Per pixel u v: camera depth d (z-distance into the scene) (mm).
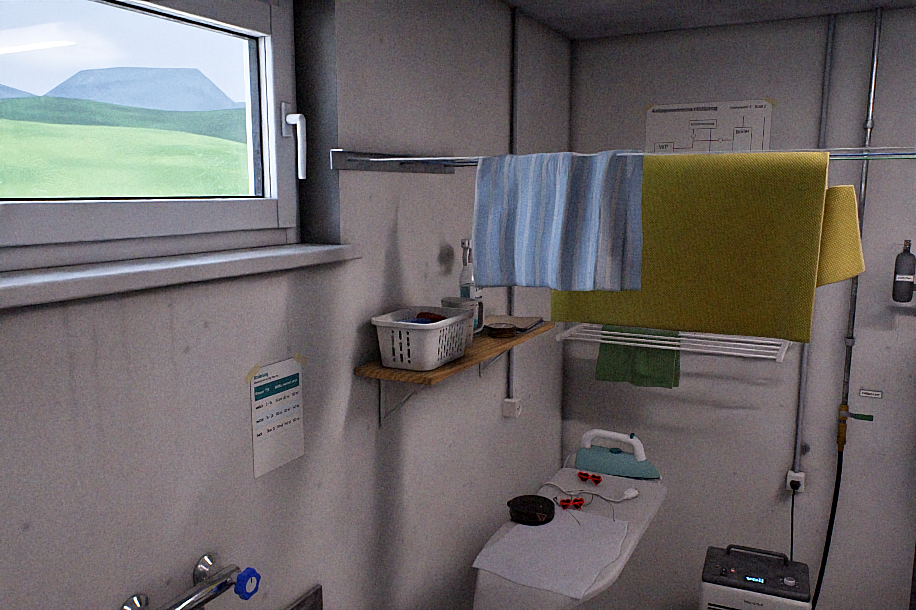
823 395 2596
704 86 2634
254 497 1432
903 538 2544
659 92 2707
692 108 2661
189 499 1286
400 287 1851
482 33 2150
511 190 1445
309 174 1630
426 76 1888
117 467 1151
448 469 2162
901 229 2422
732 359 2718
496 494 2495
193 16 1334
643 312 1565
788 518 2706
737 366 2714
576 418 3030
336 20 1548
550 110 2677
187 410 1267
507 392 2515
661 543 2938
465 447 2253
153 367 1197
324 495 1633
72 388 1073
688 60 2647
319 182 1621
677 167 1493
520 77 2416
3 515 997
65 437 1069
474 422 2298
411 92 1830
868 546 2598
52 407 1048
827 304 2551
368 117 1675
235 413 1369
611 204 1361
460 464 2231
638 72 2731
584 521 2147
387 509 1875
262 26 1476
